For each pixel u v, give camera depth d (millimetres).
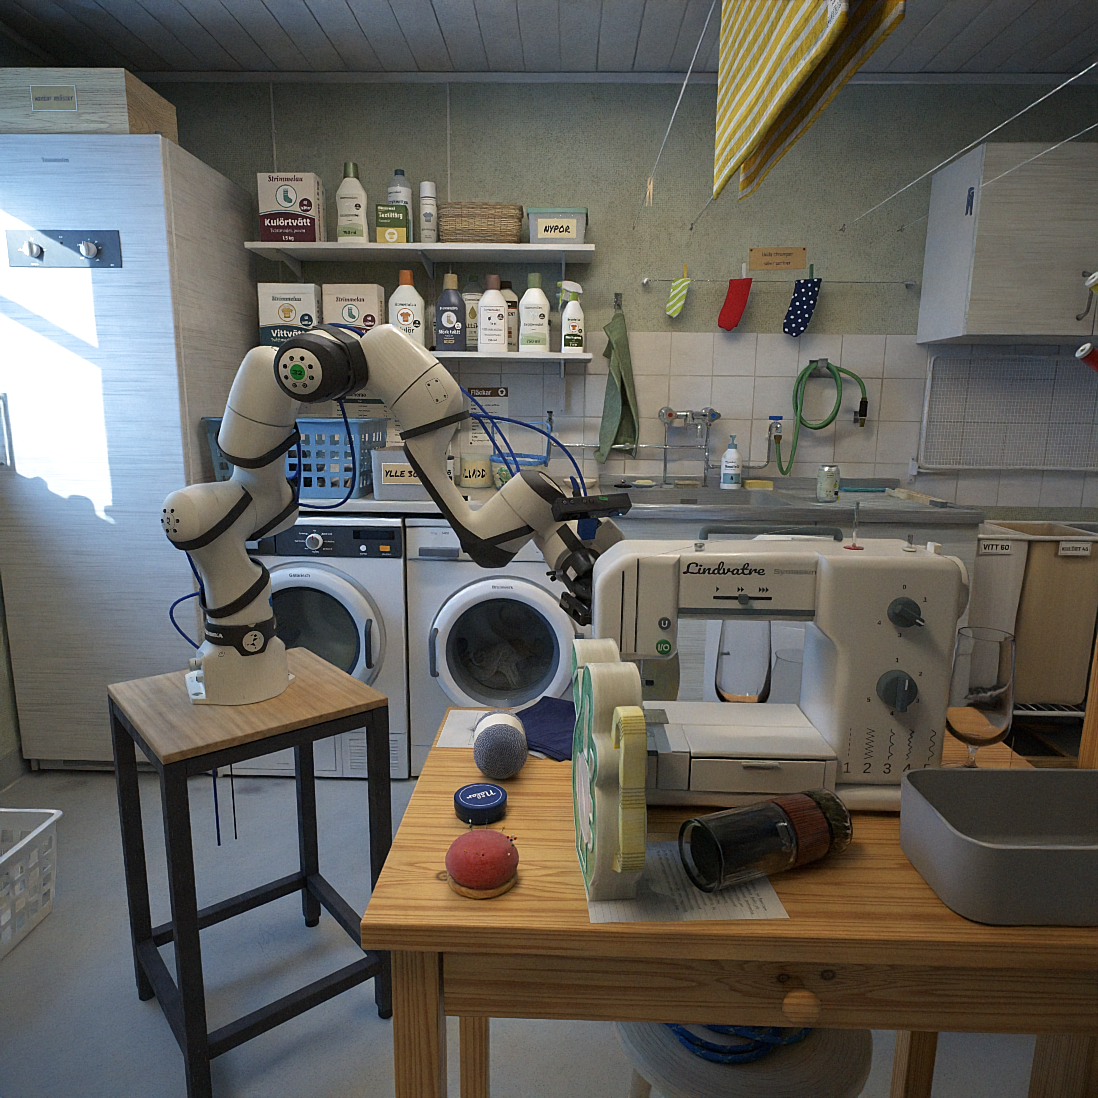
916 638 830
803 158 2654
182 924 1219
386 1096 1345
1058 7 2163
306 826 1724
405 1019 720
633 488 2758
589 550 1238
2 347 2205
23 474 2272
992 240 2359
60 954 1680
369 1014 1525
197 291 2308
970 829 810
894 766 858
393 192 2607
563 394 2807
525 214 2711
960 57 2475
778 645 1505
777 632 1502
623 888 707
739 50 895
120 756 1450
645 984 709
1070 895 670
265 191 2502
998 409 2790
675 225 2704
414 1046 725
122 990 1580
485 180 2694
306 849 1733
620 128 2651
